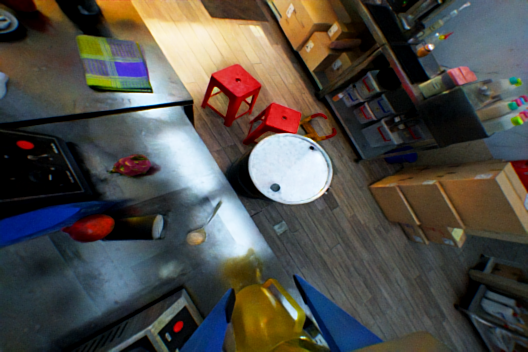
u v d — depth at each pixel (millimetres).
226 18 1730
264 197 834
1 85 432
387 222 1998
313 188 840
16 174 321
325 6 1632
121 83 535
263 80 1748
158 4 1488
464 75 1204
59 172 390
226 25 1716
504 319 1980
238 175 914
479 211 1337
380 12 1309
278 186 772
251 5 1896
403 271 1930
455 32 1437
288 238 1490
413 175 1820
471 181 1283
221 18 1711
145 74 558
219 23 1689
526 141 1434
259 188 712
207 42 1593
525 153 1469
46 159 379
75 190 402
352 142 2058
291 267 1446
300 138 867
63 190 379
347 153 1987
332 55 1645
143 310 451
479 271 2366
